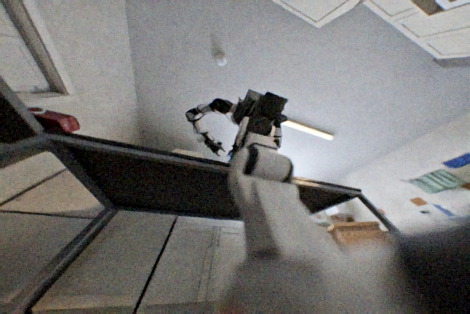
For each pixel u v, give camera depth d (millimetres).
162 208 1037
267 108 564
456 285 56
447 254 64
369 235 1325
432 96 1789
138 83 1663
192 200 922
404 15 986
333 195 864
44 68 894
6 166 562
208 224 1308
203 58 1469
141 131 2229
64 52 917
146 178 706
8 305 530
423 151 2232
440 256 65
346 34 1321
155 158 539
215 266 1055
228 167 625
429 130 2218
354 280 77
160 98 1806
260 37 1338
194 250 1101
